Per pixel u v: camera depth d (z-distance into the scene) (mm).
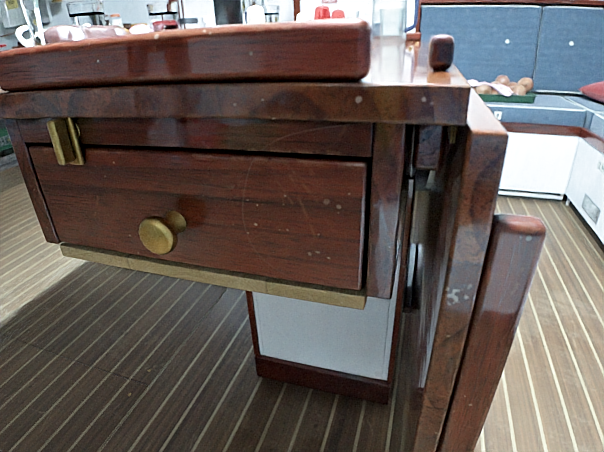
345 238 239
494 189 186
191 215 269
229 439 774
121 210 288
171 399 868
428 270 394
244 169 239
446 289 220
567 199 1747
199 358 986
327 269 254
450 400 265
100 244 314
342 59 183
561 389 837
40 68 240
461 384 251
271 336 863
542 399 818
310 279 262
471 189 190
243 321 1115
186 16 2745
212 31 196
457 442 278
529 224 193
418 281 662
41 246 1568
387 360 790
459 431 272
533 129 1656
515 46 1933
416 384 350
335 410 832
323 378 857
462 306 221
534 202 1794
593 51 1823
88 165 278
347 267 248
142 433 786
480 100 254
